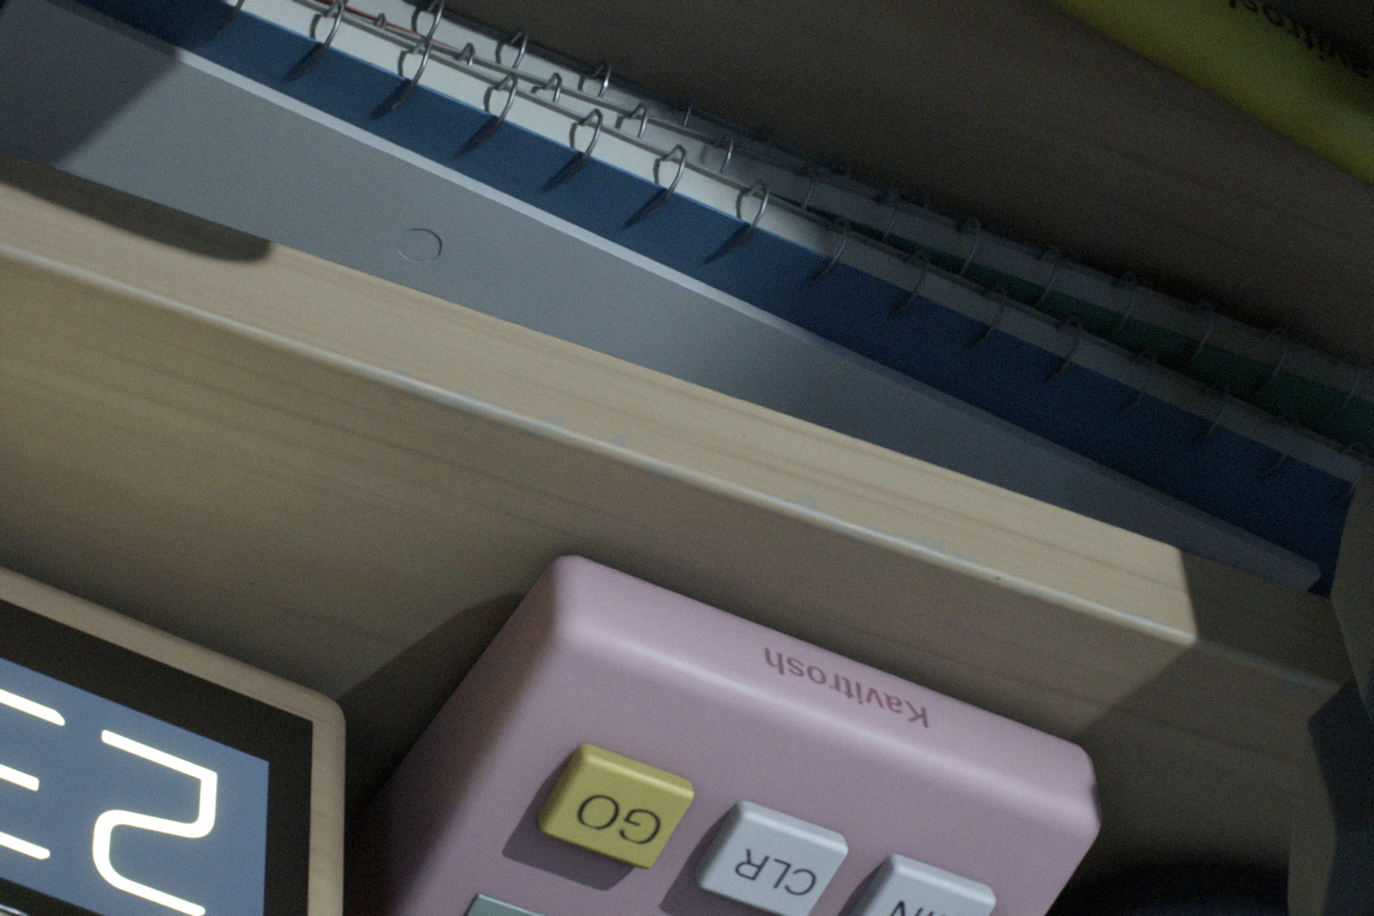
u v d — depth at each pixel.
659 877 0.432
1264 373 0.528
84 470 0.416
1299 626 0.456
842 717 0.429
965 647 0.442
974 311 0.508
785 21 0.507
